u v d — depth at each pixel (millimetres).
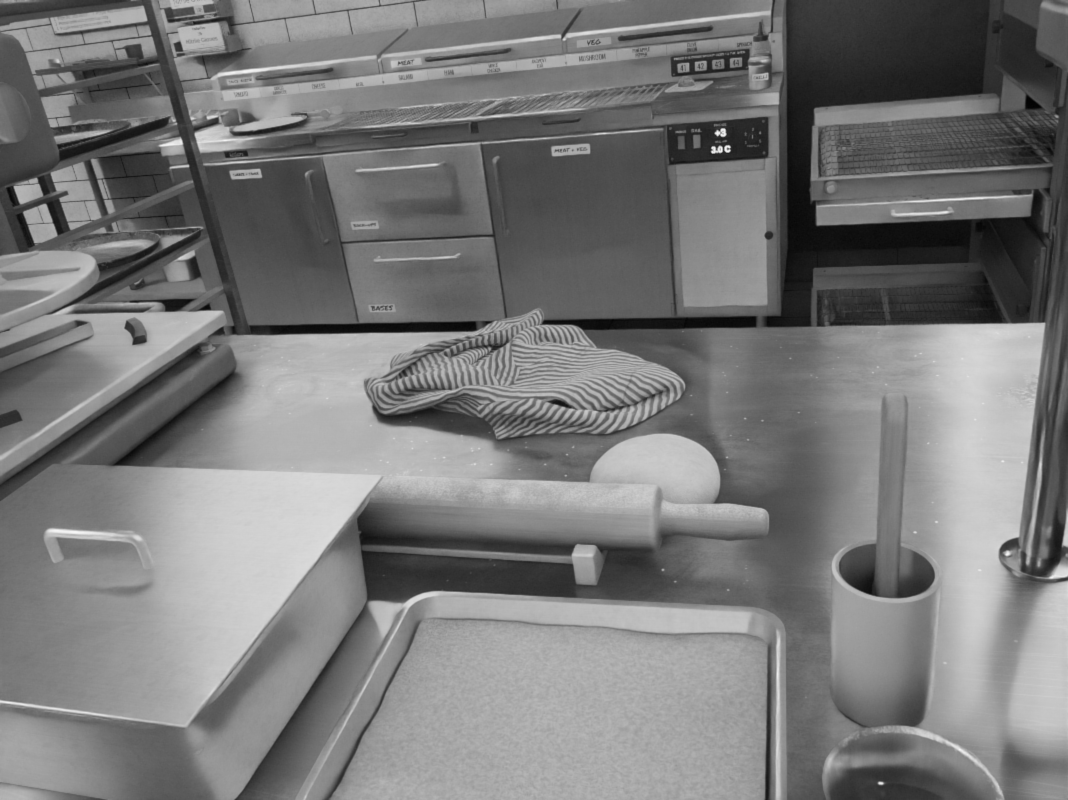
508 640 664
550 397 963
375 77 3547
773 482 834
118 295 4039
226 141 3367
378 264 3437
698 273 3150
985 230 2677
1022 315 2114
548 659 645
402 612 683
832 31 3424
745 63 3155
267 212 3464
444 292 3415
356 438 1022
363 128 3202
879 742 490
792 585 701
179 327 1193
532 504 738
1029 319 2100
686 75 3225
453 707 611
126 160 4497
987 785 453
